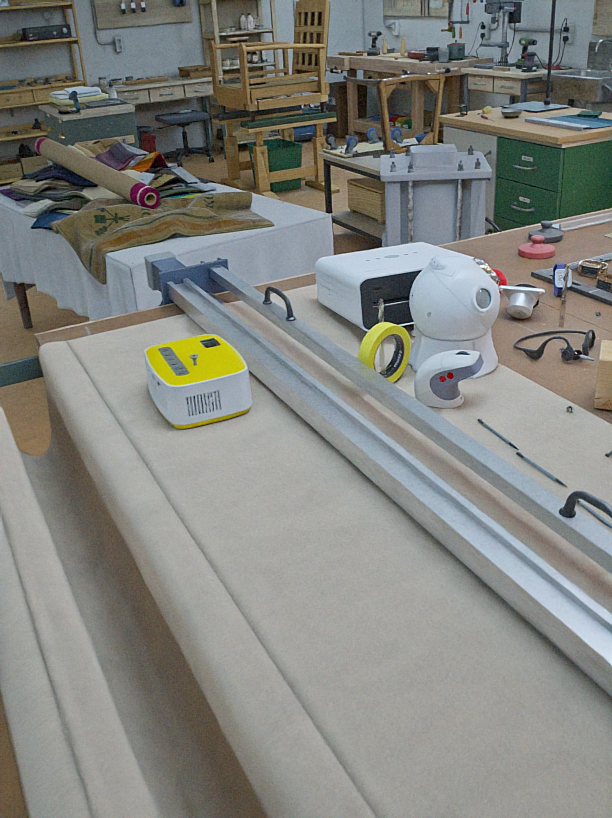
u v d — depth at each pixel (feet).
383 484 3.648
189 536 3.502
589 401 4.382
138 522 3.618
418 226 10.981
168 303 6.163
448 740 2.487
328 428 4.046
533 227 7.398
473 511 3.274
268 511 3.638
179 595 3.166
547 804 2.270
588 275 6.103
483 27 23.298
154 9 25.725
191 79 25.459
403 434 4.158
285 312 5.239
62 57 25.160
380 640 2.886
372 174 15.782
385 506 3.618
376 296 5.051
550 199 11.931
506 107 13.949
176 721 3.525
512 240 7.075
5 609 3.104
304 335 4.885
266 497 3.738
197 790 3.270
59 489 5.398
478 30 23.842
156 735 3.564
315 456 4.035
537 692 2.631
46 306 15.047
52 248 10.977
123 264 9.191
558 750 2.428
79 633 3.038
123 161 12.338
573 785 2.318
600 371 4.193
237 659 2.823
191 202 10.692
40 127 24.922
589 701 2.584
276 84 20.958
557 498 3.232
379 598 3.083
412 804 2.298
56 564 3.446
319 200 21.091
